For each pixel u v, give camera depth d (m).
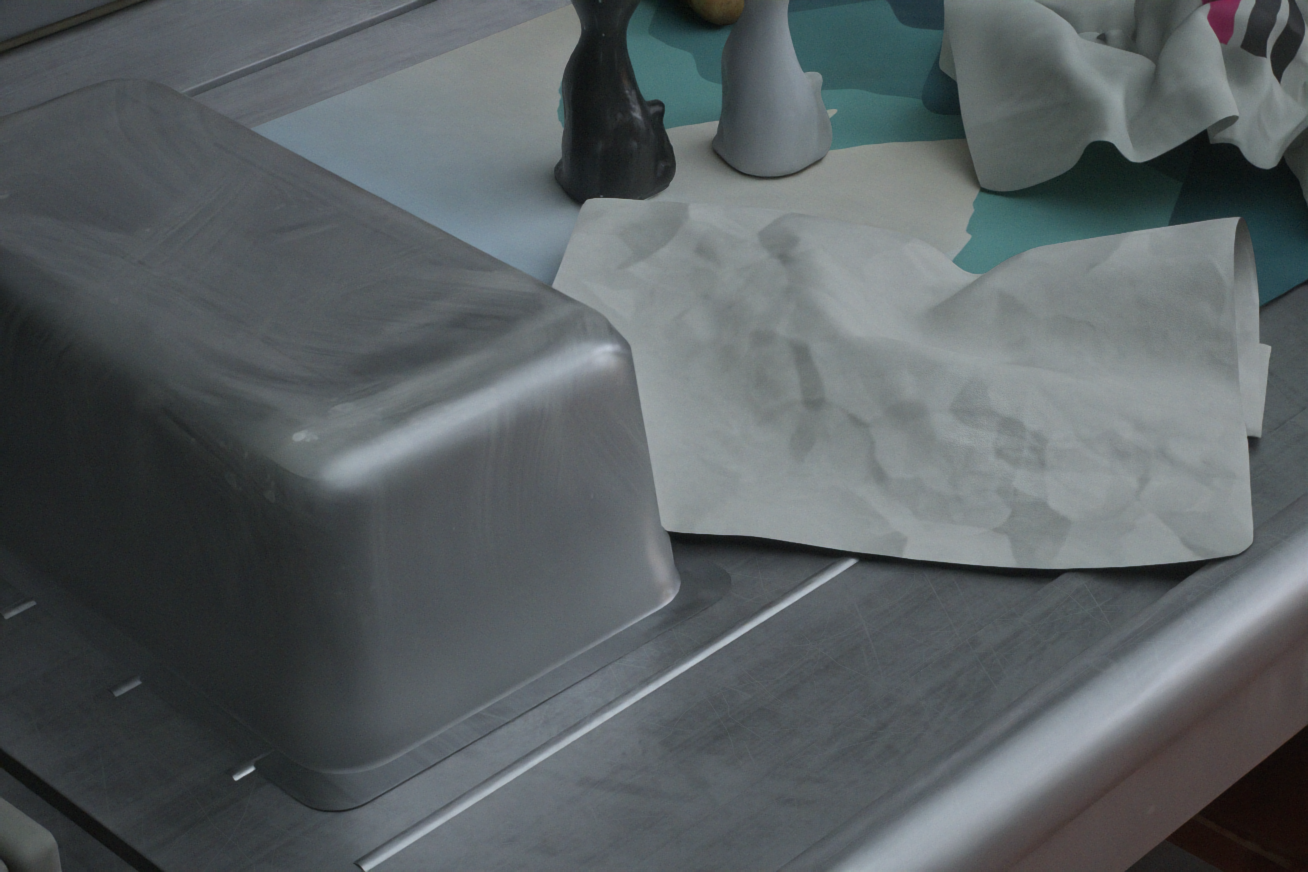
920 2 1.334
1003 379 0.990
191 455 0.854
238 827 0.835
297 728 0.855
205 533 0.862
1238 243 1.064
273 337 0.880
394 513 0.832
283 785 0.850
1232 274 1.016
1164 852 1.655
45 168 0.979
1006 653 0.898
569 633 0.900
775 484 0.983
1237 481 0.972
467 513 0.854
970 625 0.918
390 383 0.856
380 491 0.826
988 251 1.126
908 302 1.056
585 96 1.140
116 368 0.877
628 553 0.910
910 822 0.811
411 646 0.855
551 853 0.824
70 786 0.851
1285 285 1.101
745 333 1.031
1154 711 0.870
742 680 0.894
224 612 0.868
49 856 0.680
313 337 0.879
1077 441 0.978
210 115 1.016
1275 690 0.936
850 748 0.858
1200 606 0.899
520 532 0.872
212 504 0.854
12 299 0.913
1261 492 0.976
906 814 0.814
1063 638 0.905
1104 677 0.868
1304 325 1.081
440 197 1.168
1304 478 0.983
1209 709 0.894
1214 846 2.139
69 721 0.878
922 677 0.888
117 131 1.003
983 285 1.040
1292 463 0.991
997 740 0.842
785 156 1.172
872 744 0.860
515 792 0.848
